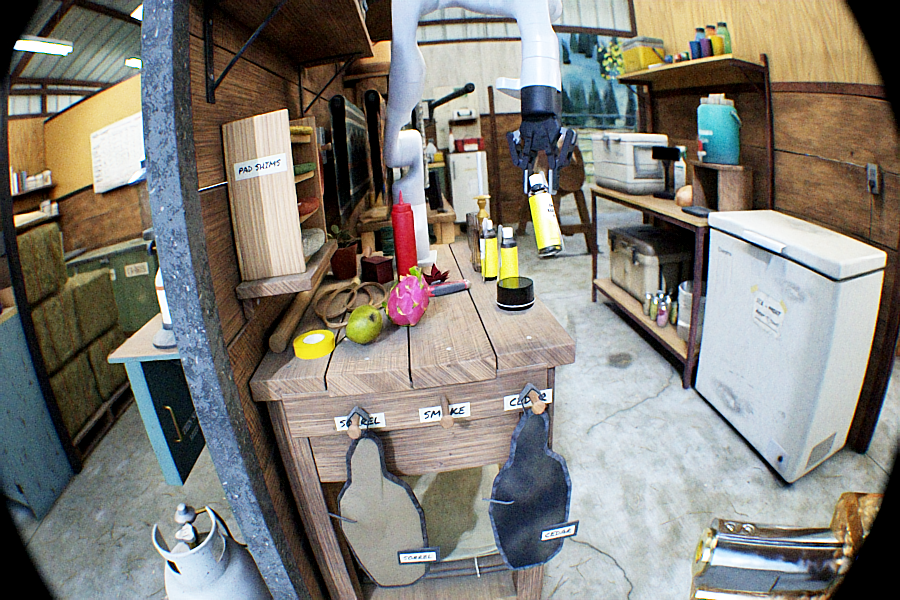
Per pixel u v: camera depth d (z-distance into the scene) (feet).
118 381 7.366
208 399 1.921
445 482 4.144
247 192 2.209
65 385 5.501
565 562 4.072
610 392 7.054
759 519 3.727
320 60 3.964
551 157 2.391
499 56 19.115
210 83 1.909
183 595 2.560
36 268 4.984
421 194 4.025
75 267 10.479
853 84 3.403
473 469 4.271
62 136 10.849
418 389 2.346
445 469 2.582
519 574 2.909
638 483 4.963
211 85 1.923
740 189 5.947
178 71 1.570
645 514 4.445
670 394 6.652
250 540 2.178
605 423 6.291
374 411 2.360
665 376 7.194
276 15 2.368
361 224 7.936
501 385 2.383
